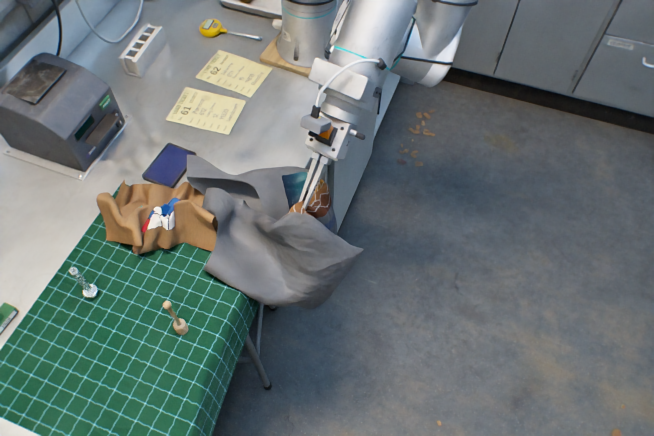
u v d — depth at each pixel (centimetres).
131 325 92.1
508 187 217.7
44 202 106.3
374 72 83.4
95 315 93.1
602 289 193.0
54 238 101.7
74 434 82.6
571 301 190.6
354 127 89.3
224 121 117.2
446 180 220.0
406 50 91.8
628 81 210.7
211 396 87.9
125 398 85.4
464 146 229.6
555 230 206.5
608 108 230.0
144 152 112.9
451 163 224.7
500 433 167.0
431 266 198.7
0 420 83.9
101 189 107.8
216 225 101.1
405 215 211.0
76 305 94.1
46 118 100.1
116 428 83.0
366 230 207.5
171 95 121.9
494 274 196.7
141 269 97.9
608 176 220.1
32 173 110.2
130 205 102.4
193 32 133.6
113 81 124.5
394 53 84.6
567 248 202.2
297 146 113.3
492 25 213.3
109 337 90.9
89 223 103.5
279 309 190.2
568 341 182.7
